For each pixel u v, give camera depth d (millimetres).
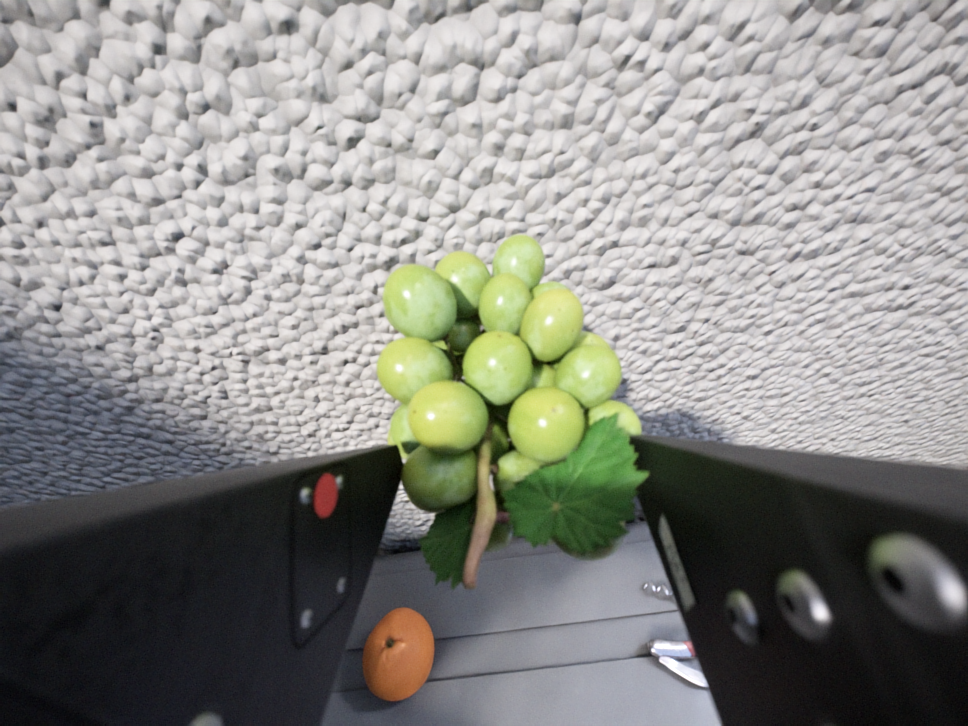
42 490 317
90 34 135
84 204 172
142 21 134
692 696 271
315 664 66
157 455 297
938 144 181
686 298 231
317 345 236
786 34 149
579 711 273
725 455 56
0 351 222
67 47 137
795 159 181
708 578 60
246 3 133
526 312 118
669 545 76
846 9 145
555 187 182
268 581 56
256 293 209
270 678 55
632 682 281
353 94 152
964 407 331
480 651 311
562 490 97
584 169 178
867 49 154
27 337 217
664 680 279
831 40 152
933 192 197
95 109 150
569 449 99
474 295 133
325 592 71
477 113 160
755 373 282
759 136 173
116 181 167
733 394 296
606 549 98
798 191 192
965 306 252
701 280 223
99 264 191
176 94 148
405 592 350
